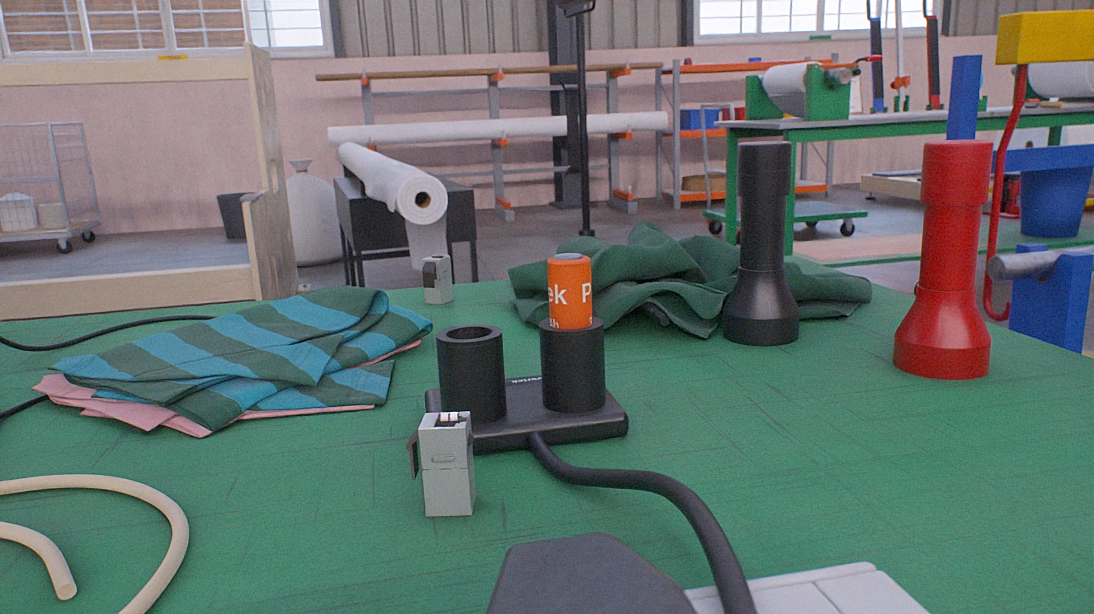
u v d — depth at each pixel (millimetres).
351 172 4313
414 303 597
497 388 334
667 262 514
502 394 337
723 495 290
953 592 229
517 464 322
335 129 6312
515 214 7117
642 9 7656
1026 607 221
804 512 276
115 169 6908
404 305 592
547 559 157
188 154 6995
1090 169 3689
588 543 162
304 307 512
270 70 4076
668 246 513
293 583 248
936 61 3898
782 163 441
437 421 283
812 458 316
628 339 483
